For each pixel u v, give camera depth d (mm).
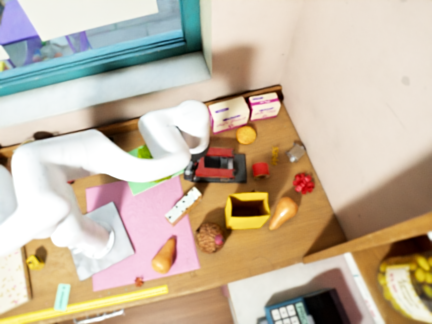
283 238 951
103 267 934
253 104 1159
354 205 850
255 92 1225
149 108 1205
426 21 494
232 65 1095
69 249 989
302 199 1018
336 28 768
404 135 602
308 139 1086
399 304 516
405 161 613
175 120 635
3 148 1219
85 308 880
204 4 947
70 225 731
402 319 539
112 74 1164
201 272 917
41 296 907
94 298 895
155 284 907
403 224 430
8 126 1083
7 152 1180
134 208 1058
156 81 1125
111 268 945
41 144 506
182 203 986
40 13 933
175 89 1120
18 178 464
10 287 902
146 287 904
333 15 768
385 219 716
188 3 997
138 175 554
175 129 626
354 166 815
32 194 442
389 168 669
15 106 1119
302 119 1104
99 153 535
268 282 896
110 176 1136
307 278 890
